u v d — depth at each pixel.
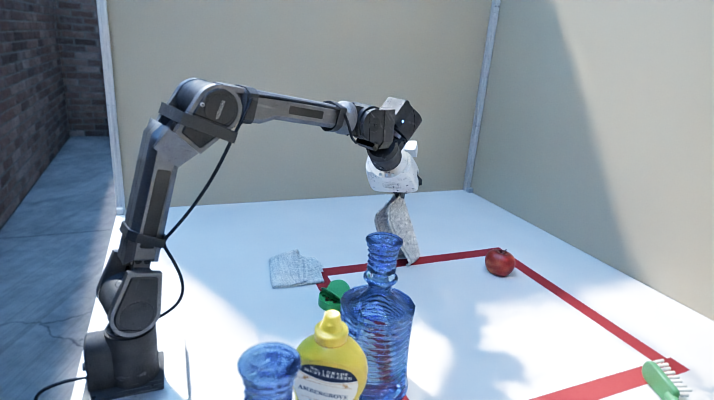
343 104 0.731
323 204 1.431
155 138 0.550
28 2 3.904
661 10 1.009
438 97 1.535
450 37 1.480
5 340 1.913
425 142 1.573
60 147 4.796
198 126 0.554
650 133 1.047
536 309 0.932
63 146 4.909
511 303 0.947
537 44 1.350
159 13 1.145
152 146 0.550
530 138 1.395
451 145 1.619
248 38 1.245
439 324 0.854
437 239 1.237
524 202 1.433
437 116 1.558
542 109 1.345
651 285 1.063
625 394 0.712
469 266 1.096
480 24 1.508
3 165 3.025
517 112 1.441
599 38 1.157
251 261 1.034
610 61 1.131
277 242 1.140
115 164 1.203
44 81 4.286
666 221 1.023
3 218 2.957
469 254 1.160
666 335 0.879
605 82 1.147
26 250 2.663
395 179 0.888
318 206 1.410
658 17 1.016
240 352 0.735
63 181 3.848
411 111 0.815
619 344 0.838
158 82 1.194
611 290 1.036
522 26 1.402
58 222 3.065
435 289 0.978
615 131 1.129
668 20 0.997
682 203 0.989
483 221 1.398
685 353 0.828
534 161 1.385
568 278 1.077
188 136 0.552
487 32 1.525
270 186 1.407
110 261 0.607
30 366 1.782
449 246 1.199
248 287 0.926
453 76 1.532
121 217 1.212
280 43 1.281
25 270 2.453
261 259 1.047
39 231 2.913
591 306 0.961
